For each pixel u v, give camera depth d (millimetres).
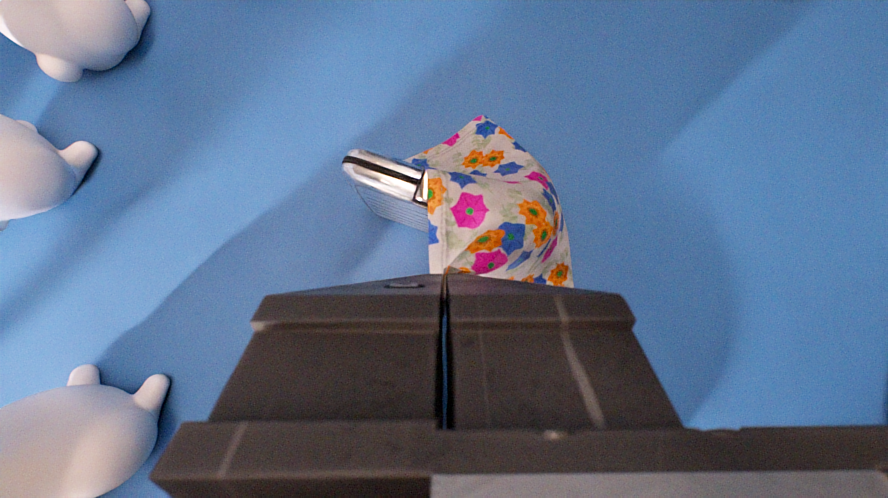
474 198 166
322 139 250
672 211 251
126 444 184
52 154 213
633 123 259
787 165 258
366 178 169
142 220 238
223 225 239
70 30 212
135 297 231
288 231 240
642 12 272
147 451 197
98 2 213
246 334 230
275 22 262
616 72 265
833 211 254
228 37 259
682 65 267
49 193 212
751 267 247
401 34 263
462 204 165
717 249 248
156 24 258
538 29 268
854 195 257
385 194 172
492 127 241
